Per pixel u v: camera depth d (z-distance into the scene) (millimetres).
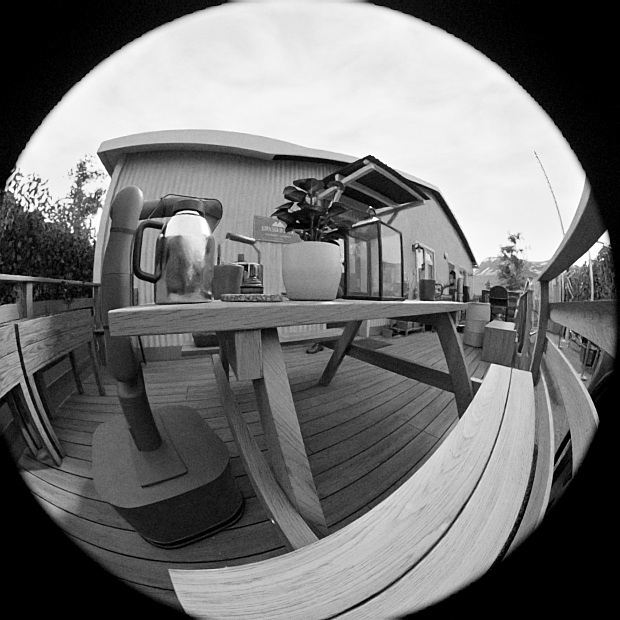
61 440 332
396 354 2354
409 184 2022
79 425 537
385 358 1069
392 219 2849
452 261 5549
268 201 2364
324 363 2134
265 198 2324
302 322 306
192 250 293
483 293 6454
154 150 1466
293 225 446
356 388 1505
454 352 665
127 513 157
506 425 245
